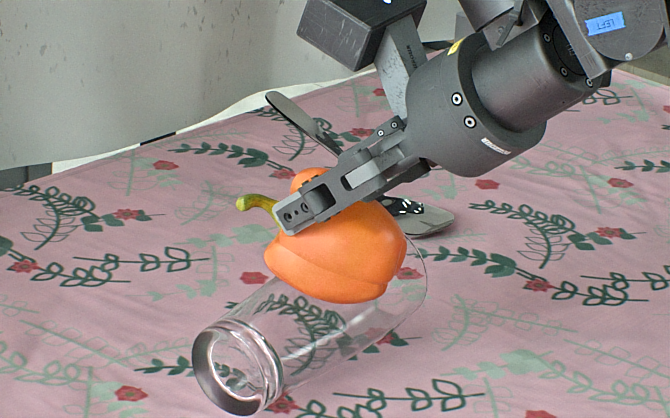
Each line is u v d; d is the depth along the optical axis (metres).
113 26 1.601
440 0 1.927
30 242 1.476
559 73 1.084
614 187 1.629
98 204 1.545
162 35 1.644
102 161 1.624
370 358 1.337
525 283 1.456
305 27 1.158
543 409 1.286
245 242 1.495
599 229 1.551
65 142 1.615
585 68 1.076
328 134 1.704
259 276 1.443
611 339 1.381
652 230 1.554
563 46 1.098
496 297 1.432
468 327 1.386
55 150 1.614
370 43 1.143
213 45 1.699
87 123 1.619
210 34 1.690
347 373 1.316
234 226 1.521
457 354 1.349
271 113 1.742
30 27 1.560
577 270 1.480
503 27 1.102
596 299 1.437
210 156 1.646
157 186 1.583
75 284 1.416
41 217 1.518
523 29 1.095
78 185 1.577
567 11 1.073
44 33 1.567
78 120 1.613
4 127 1.583
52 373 1.296
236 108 3.797
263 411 1.265
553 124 1.753
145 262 1.455
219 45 1.707
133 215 1.530
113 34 1.603
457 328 1.384
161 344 1.340
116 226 1.510
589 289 1.452
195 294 1.411
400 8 1.163
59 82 1.591
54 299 1.393
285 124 1.720
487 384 1.313
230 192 1.580
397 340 1.363
